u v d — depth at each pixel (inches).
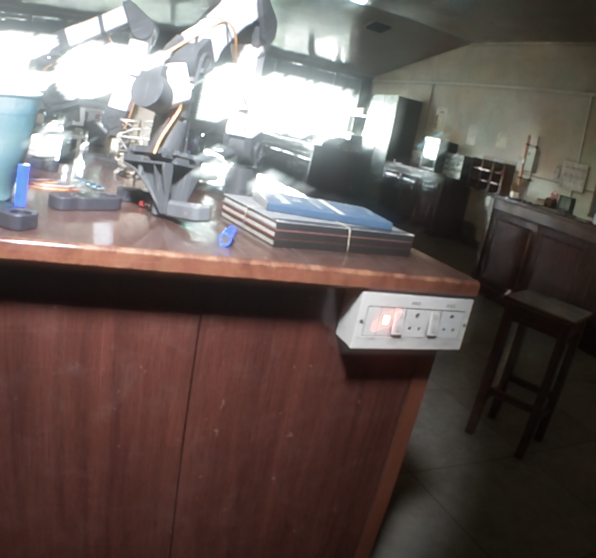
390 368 37.21
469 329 148.52
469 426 89.21
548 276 162.86
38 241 24.07
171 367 30.99
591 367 136.47
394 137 355.64
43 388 28.34
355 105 450.25
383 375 37.17
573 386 120.16
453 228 312.36
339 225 35.14
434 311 34.34
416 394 38.91
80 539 32.13
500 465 80.63
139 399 30.82
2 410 27.72
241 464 35.01
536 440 90.73
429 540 60.79
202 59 33.12
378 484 40.61
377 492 40.76
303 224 32.98
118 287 28.39
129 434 31.24
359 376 36.39
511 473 78.70
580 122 237.54
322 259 31.85
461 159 302.52
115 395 30.16
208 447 33.62
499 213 184.66
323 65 398.21
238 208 36.50
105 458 31.10
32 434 28.83
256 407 34.04
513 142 278.88
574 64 240.04
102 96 147.58
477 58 306.66
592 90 230.46
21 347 27.20
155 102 30.88
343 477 38.86
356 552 42.37
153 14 321.12
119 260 25.72
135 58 54.64
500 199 183.40
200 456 33.61
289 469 36.67
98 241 25.88
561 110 248.42
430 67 349.21
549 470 81.02
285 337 33.26
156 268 26.56
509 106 282.07
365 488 40.14
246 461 35.08
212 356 31.78
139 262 26.14
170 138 33.69
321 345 34.44
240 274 28.38
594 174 229.93
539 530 65.07
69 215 29.89
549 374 79.64
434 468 77.07
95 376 29.35
